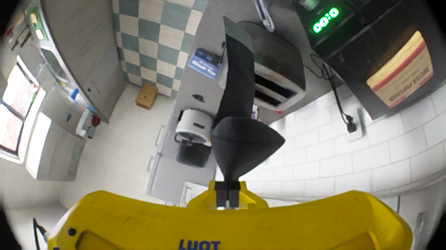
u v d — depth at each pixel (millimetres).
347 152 411
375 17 89
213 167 1619
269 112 852
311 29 192
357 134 366
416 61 67
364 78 186
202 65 566
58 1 267
